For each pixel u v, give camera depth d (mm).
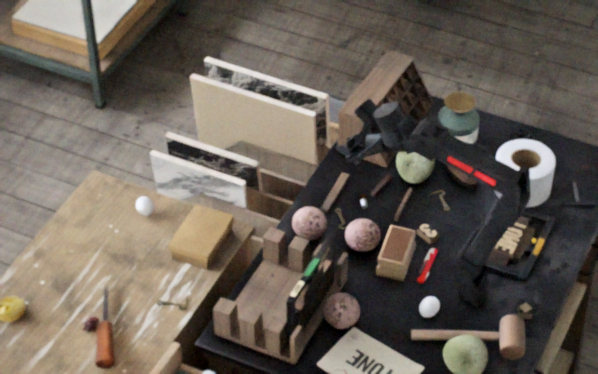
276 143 4216
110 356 3315
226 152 4081
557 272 3582
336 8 5848
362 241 3568
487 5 5887
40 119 5307
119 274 3542
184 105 5384
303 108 4185
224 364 3426
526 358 3378
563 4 5903
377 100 3829
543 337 3426
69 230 3648
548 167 3708
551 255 3624
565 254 3628
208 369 3716
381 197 3763
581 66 5610
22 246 4834
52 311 3449
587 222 3713
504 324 3386
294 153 4213
